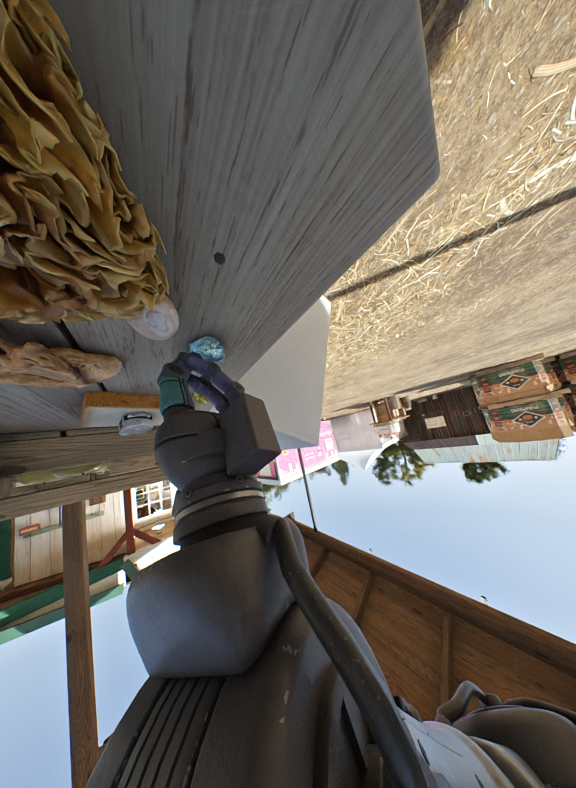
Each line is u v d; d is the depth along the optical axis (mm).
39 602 1833
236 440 65
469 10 306
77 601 1111
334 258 90
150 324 82
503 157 519
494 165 534
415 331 1583
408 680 1270
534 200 658
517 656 1184
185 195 57
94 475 573
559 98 424
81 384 132
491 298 1286
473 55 350
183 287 89
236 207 63
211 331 126
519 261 965
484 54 350
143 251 51
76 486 268
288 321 134
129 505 2515
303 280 100
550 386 3861
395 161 59
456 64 356
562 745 83
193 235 69
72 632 1067
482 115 431
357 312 1150
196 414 77
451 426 9207
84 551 1198
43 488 462
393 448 30864
